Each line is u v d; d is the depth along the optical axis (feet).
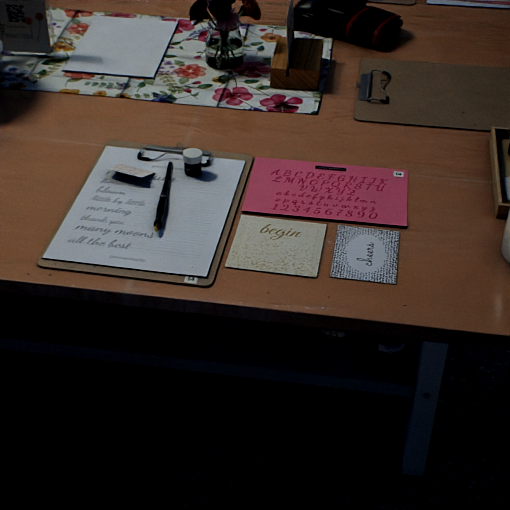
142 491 6.405
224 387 7.187
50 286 4.184
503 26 6.451
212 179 4.847
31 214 4.598
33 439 6.750
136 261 4.292
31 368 7.310
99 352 6.243
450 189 4.854
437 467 6.624
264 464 6.607
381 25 6.077
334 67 5.928
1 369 7.296
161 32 6.226
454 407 7.079
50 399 7.057
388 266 4.326
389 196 4.783
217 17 5.621
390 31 6.295
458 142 5.229
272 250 4.399
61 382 7.197
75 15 6.434
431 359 5.843
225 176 4.872
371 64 5.945
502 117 5.436
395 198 4.770
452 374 7.355
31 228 4.507
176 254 4.339
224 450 6.699
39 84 5.643
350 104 5.552
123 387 7.167
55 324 6.410
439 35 6.325
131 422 6.890
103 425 6.863
